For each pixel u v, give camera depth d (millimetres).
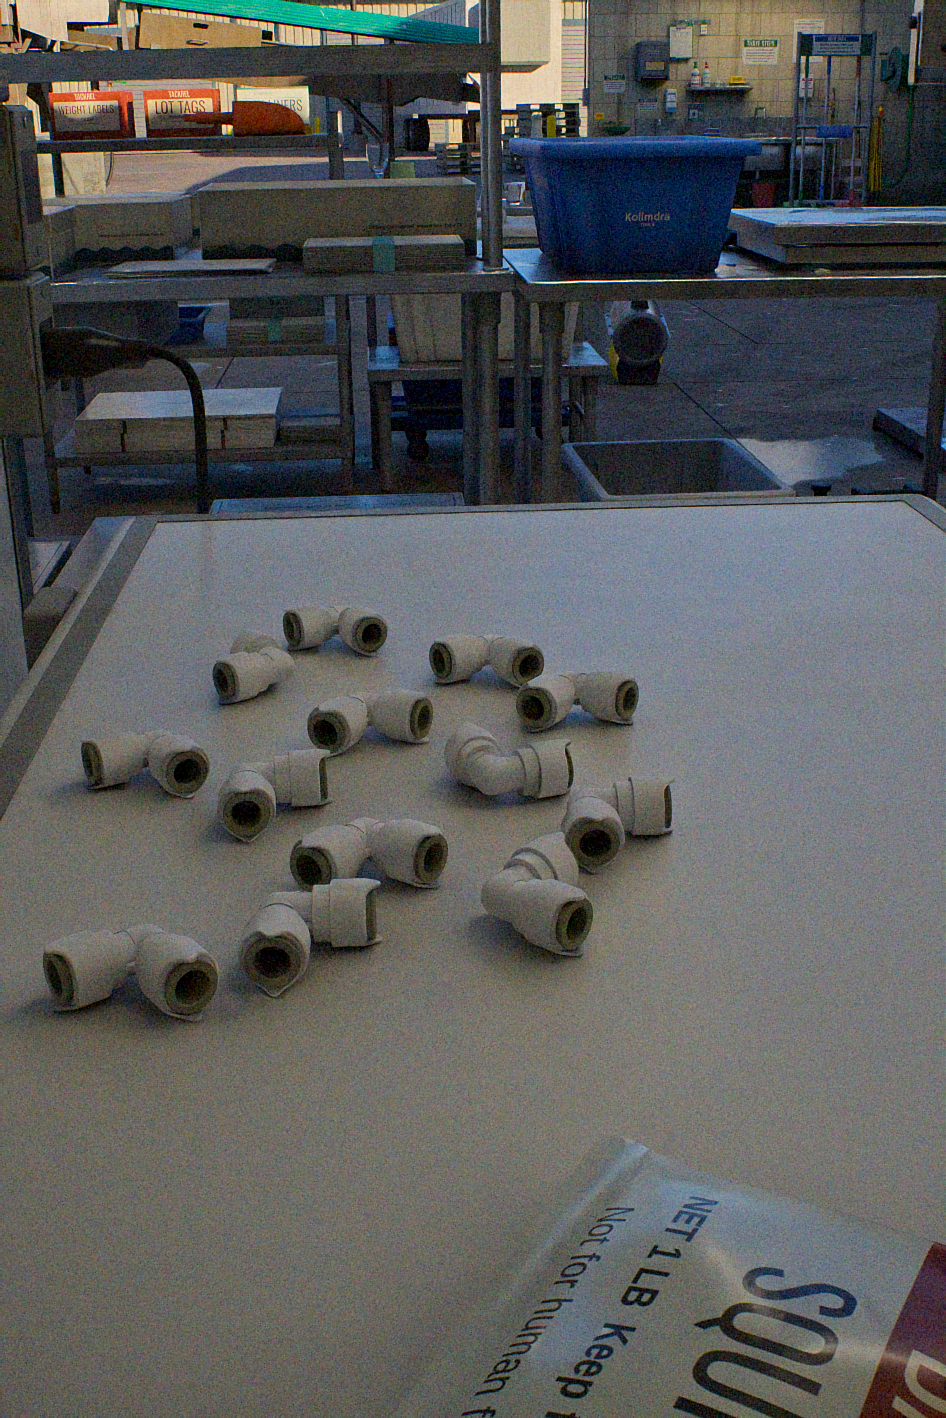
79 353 1137
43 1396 358
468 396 3528
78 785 689
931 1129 447
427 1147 444
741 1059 483
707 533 1076
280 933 516
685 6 14658
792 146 13406
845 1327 321
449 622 899
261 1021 508
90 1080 478
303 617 846
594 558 1021
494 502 2977
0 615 1240
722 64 14866
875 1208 416
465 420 3552
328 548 1055
